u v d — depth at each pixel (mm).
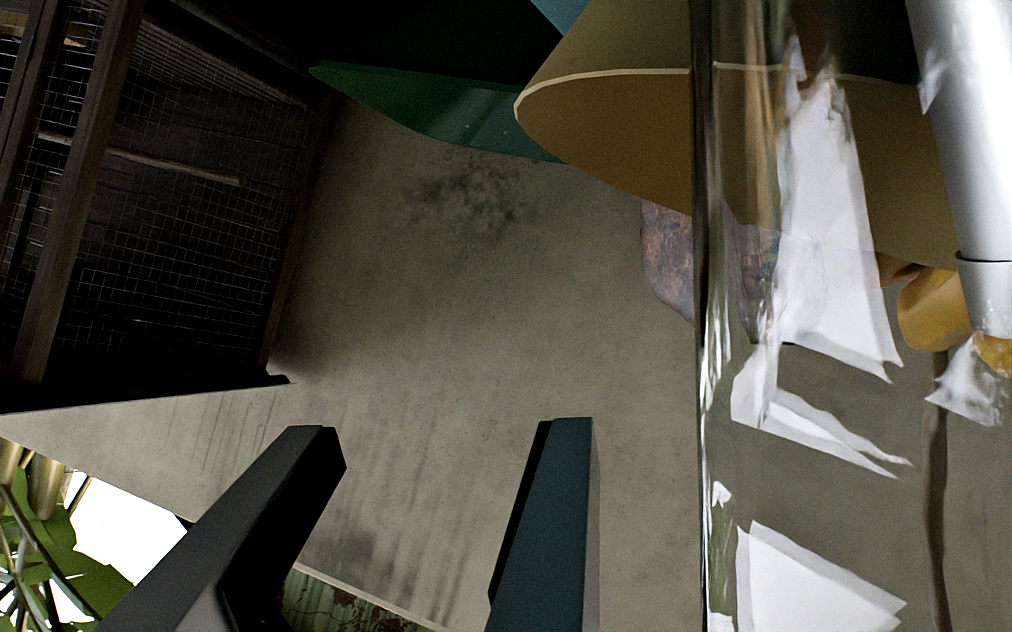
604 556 2380
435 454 2602
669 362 2371
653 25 194
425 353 2651
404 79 2349
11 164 2157
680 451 2334
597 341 2453
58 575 4494
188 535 119
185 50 2409
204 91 2944
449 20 2027
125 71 2104
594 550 113
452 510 2562
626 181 328
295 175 2741
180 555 115
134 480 3017
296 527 126
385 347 2705
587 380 2452
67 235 2073
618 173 324
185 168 2614
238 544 116
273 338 2761
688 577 2291
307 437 136
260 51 2523
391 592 2607
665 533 2326
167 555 116
